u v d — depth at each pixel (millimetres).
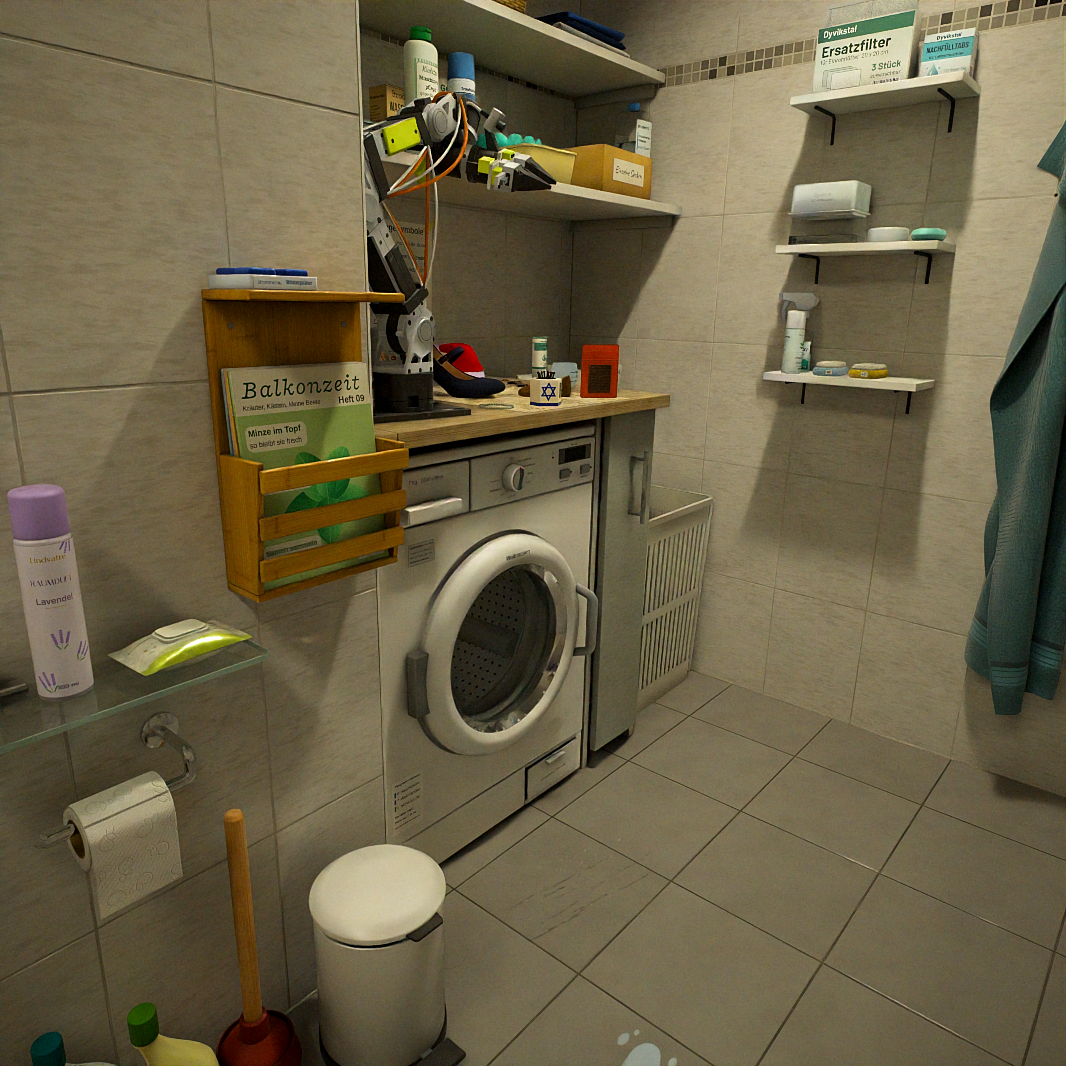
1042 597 1727
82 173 820
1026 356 1719
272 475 937
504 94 2121
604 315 2430
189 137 894
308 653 1161
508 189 1356
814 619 2181
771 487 2186
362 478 1107
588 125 2336
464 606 1416
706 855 1646
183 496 970
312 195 1023
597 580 1817
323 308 1055
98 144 826
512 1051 1208
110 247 854
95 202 835
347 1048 1137
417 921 1102
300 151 999
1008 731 1914
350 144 1051
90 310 851
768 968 1368
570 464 1647
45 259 810
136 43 835
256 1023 1101
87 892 975
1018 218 1699
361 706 1261
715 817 1769
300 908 1246
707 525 2293
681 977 1347
